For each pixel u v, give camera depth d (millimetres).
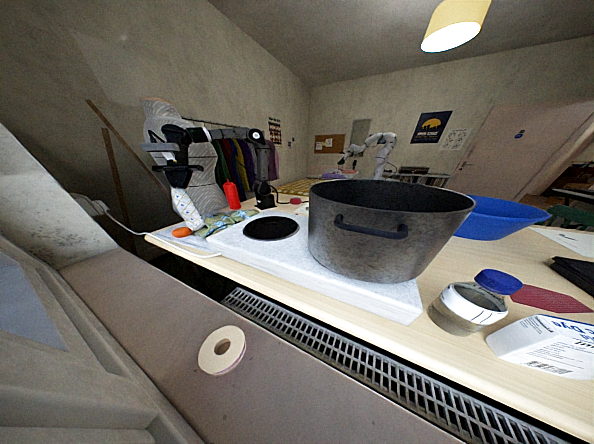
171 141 468
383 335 236
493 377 192
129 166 1211
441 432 177
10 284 261
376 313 254
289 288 318
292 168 3401
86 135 1002
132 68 1090
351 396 202
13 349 99
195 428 179
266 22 1567
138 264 442
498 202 567
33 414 86
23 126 825
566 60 1870
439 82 2374
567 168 3624
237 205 764
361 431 177
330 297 298
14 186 346
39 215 382
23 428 82
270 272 338
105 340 227
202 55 1422
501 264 387
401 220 170
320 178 3488
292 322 399
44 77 837
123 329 279
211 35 1440
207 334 271
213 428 179
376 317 262
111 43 989
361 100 2879
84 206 497
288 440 171
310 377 219
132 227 1328
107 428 121
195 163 684
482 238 481
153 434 149
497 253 429
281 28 1643
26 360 99
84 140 1001
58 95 885
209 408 193
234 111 1847
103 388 128
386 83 2623
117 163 1152
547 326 169
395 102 2698
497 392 182
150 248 1476
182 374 222
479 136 2406
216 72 1562
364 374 301
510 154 2363
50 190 385
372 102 2827
